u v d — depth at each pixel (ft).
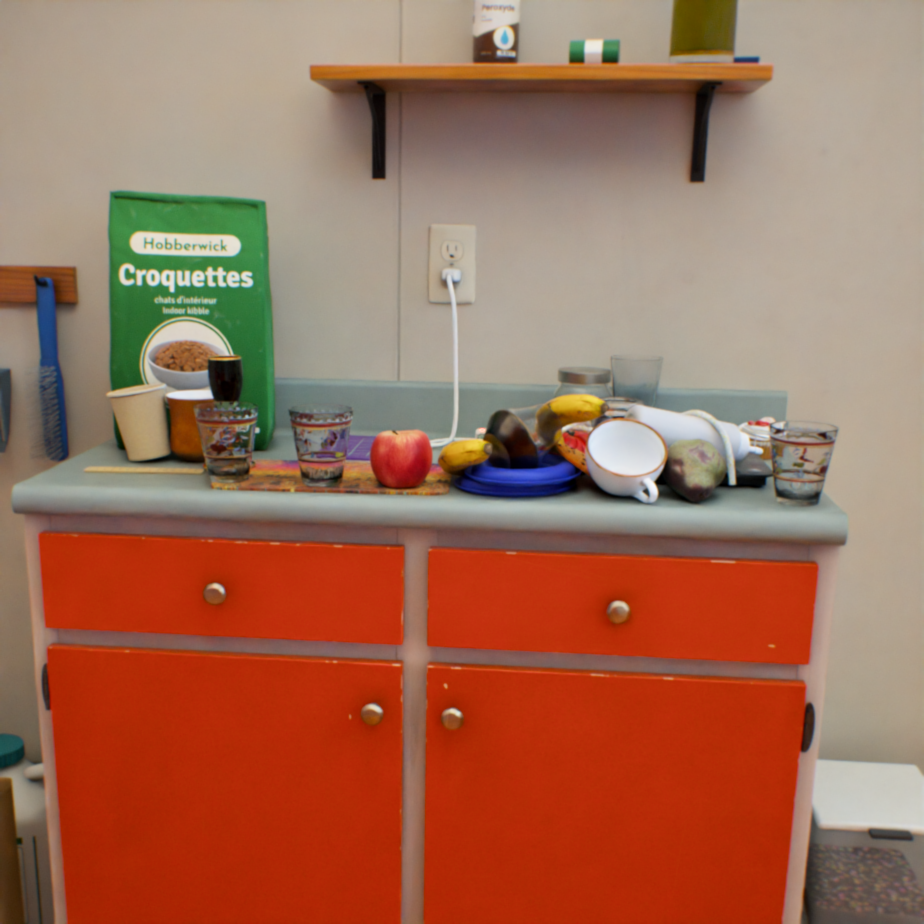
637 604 4.715
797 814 4.938
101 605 4.961
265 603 4.881
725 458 5.009
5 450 6.193
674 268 5.755
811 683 4.787
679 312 5.805
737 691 4.763
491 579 4.752
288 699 4.981
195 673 4.995
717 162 5.611
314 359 6.056
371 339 5.999
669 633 4.731
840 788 5.819
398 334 5.978
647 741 4.859
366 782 5.041
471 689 4.882
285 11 5.643
